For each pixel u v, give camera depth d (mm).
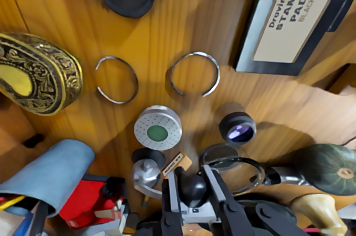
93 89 175
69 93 148
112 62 155
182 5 125
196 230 456
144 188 197
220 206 89
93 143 233
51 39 145
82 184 273
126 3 120
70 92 148
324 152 187
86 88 175
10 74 123
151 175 209
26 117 204
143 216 405
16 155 198
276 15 114
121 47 146
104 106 190
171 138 186
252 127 146
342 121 190
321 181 184
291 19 116
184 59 151
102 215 266
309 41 125
